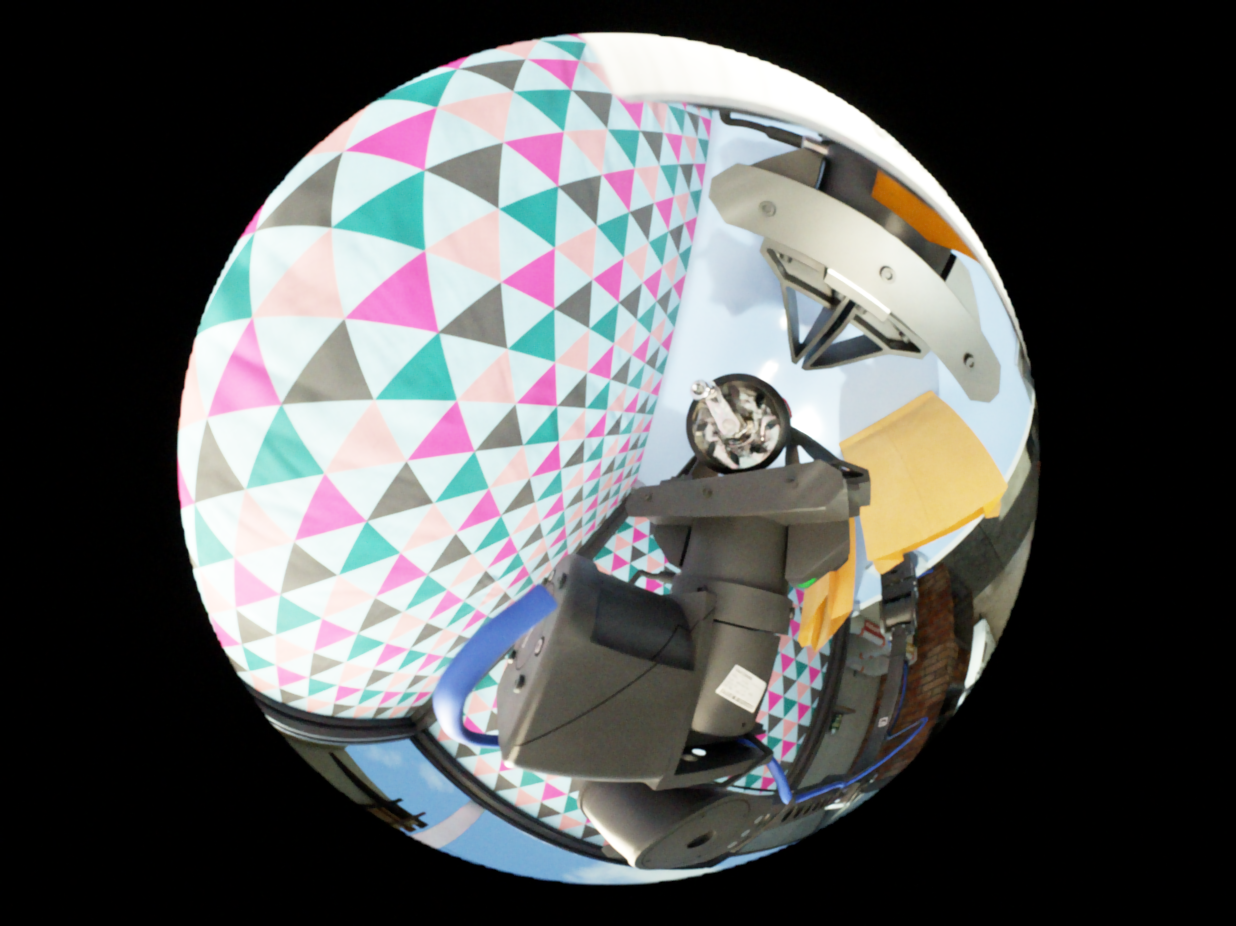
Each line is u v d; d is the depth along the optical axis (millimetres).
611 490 591
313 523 95
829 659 395
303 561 88
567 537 494
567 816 151
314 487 92
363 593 142
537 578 463
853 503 84
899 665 150
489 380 181
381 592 160
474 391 175
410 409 137
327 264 51
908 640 526
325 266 50
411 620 204
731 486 98
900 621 217
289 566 77
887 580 316
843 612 224
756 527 98
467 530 236
